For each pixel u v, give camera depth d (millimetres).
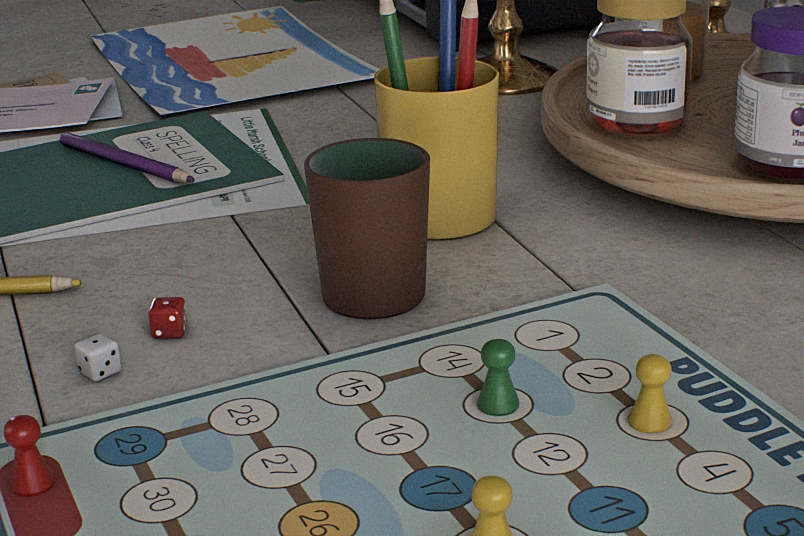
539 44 1183
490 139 785
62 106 1047
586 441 587
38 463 562
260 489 562
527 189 868
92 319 720
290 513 545
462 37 753
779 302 708
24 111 1043
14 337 704
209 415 618
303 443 594
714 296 718
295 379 646
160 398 634
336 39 1221
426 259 719
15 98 1078
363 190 668
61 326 714
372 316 706
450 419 608
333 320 709
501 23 1058
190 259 787
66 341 698
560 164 907
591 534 525
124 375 663
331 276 703
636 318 691
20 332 736
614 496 548
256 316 717
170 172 882
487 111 773
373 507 547
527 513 539
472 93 759
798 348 661
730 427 592
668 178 782
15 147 983
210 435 602
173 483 568
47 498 560
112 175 904
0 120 1026
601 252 775
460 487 558
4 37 1291
